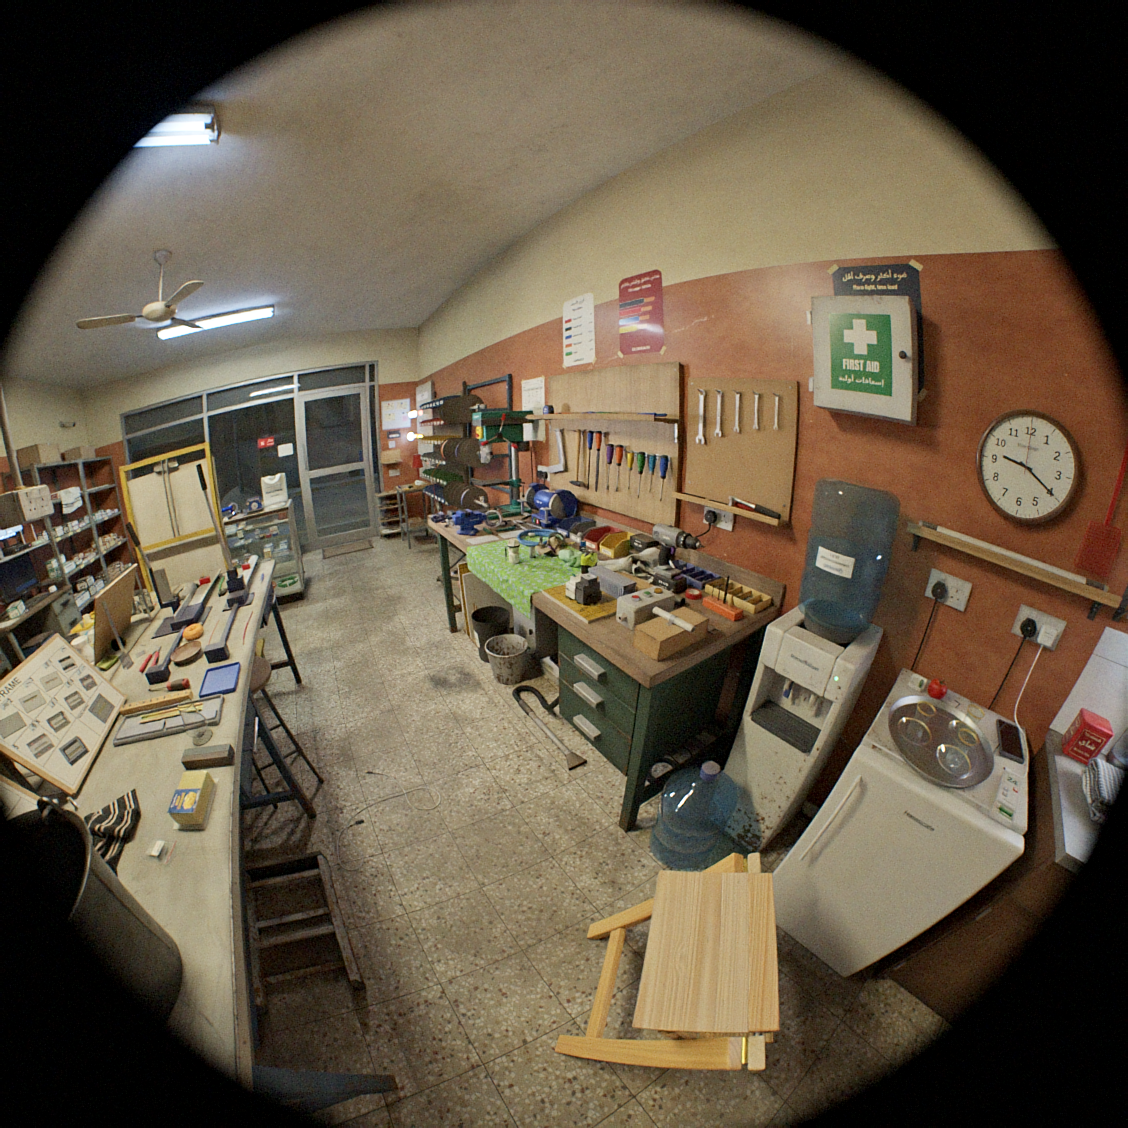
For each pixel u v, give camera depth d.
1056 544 0.463
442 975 0.778
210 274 1.492
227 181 0.789
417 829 1.361
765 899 0.549
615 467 1.964
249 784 0.770
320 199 1.200
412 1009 0.647
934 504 0.779
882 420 0.863
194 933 0.279
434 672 2.441
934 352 0.642
